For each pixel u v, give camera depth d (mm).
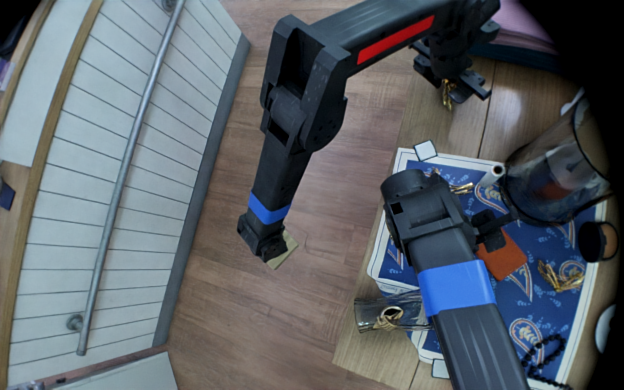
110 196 1169
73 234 1066
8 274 869
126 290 1371
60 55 824
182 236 1624
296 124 313
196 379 1634
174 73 1270
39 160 873
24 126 801
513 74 510
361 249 1355
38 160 870
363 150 1387
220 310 1609
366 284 590
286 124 325
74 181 1016
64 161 963
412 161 575
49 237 984
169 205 1478
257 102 1627
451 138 550
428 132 567
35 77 782
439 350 529
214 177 1694
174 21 1075
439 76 467
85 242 1120
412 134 578
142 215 1343
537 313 472
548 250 473
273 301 1497
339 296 1375
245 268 1572
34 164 862
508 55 494
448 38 375
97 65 959
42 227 953
